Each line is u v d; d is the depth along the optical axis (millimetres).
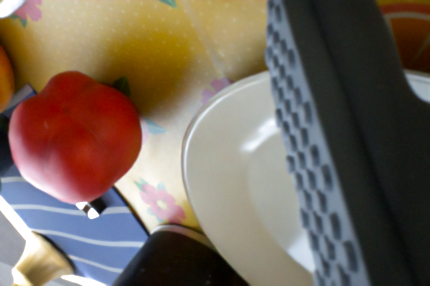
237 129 260
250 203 308
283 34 62
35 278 647
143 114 329
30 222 657
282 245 317
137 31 278
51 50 347
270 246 322
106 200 456
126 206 434
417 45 186
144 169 376
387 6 183
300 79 56
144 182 390
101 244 542
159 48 276
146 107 321
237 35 236
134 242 479
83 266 639
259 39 229
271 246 322
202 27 246
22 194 600
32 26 342
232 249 336
